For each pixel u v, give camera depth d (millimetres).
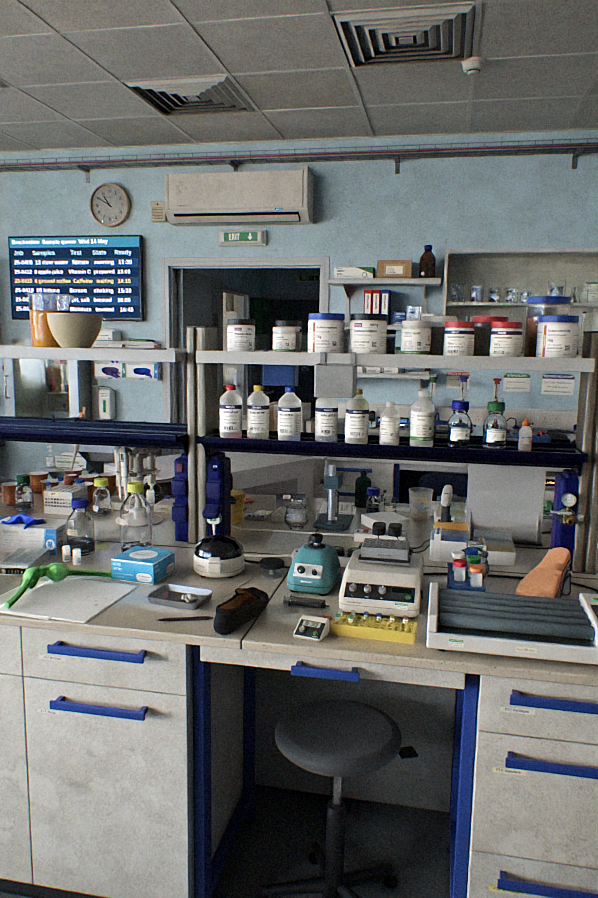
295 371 2539
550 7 2835
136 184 5077
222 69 3539
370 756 1823
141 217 5106
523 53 3293
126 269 5117
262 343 8852
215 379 2467
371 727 1960
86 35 3168
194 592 1975
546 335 2081
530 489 2489
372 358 2147
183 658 1769
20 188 5256
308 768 1809
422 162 4673
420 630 1761
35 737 1892
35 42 3253
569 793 1624
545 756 1623
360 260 4846
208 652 1753
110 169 5099
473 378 4814
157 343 5222
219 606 1739
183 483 2423
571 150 4447
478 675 1662
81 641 1820
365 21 2973
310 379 8884
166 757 1822
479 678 1672
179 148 4978
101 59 3442
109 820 1885
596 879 1642
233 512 2693
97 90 3883
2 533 2325
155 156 5020
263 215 4736
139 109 4199
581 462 2124
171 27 3071
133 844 1881
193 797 1872
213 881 1979
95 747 1860
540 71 3507
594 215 4516
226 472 2450
